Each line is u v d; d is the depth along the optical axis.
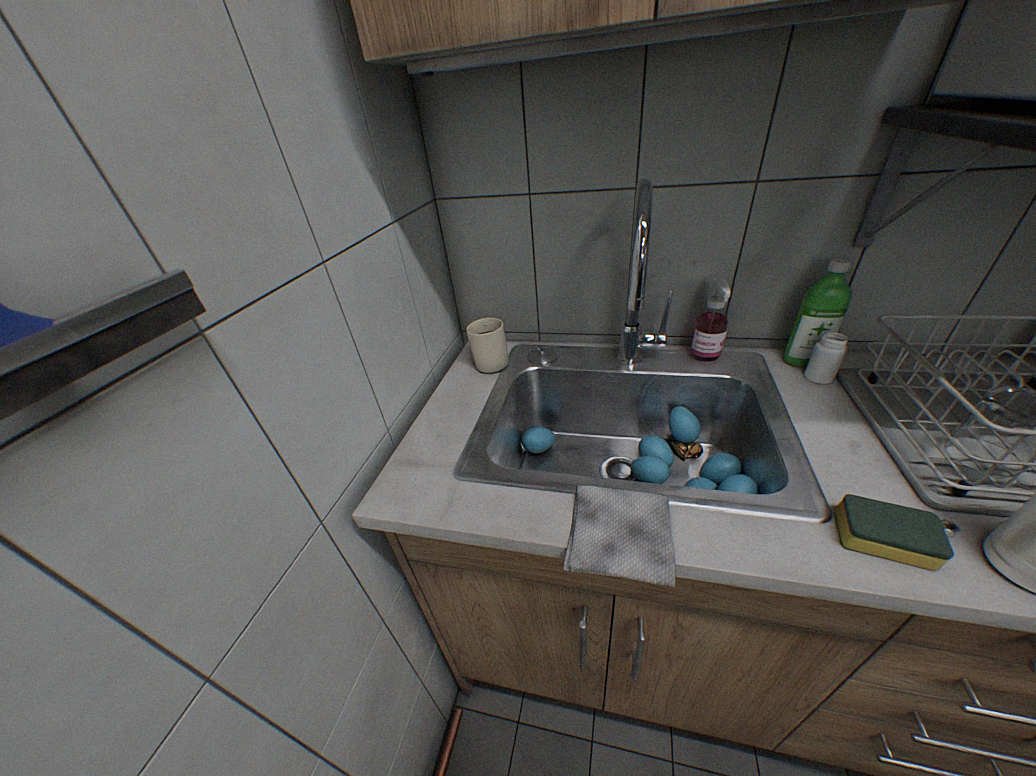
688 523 0.546
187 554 0.396
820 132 0.640
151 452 0.359
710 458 0.790
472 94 0.712
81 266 0.304
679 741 1.051
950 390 0.519
